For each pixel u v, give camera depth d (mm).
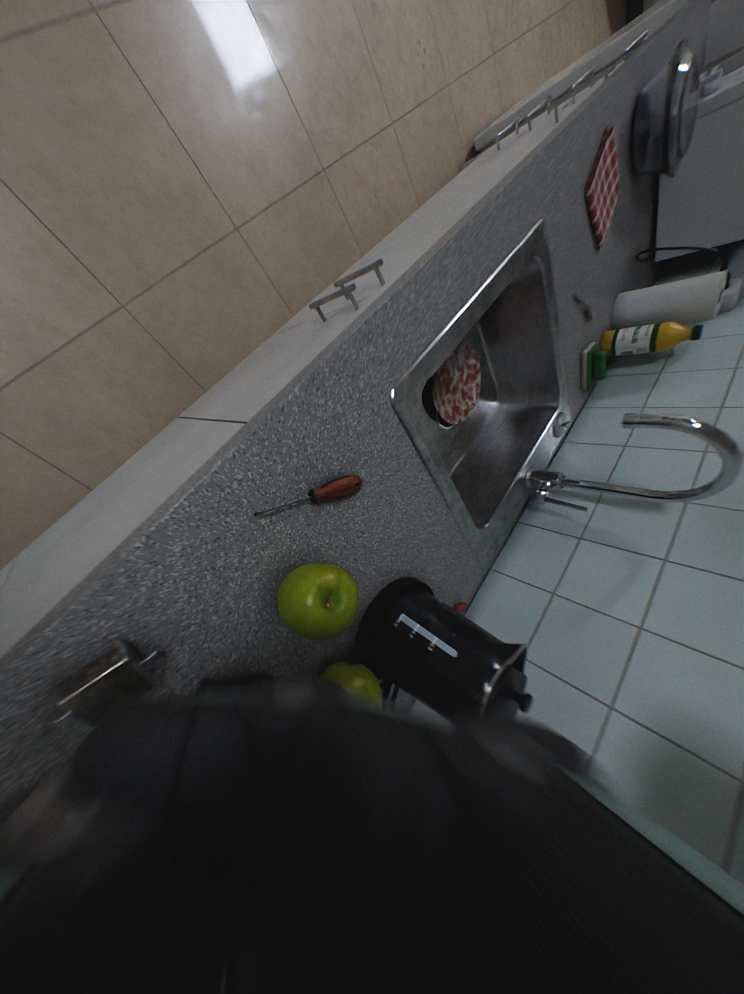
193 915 53
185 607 335
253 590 383
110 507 614
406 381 470
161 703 59
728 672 490
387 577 541
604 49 1188
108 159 832
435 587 646
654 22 1093
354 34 1162
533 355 810
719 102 816
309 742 54
